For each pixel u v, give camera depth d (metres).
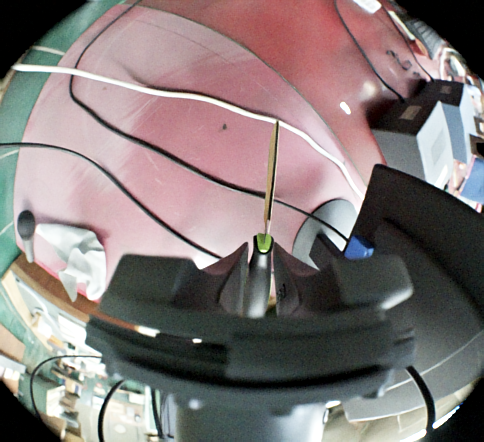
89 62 0.082
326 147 0.211
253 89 0.160
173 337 0.293
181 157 0.196
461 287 0.051
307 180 0.236
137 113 0.154
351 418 0.103
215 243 0.274
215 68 0.138
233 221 0.257
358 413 0.099
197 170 0.209
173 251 0.271
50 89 0.076
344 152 0.217
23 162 0.121
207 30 0.100
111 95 0.129
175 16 0.073
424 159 0.133
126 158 0.182
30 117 0.084
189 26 0.091
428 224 0.099
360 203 0.272
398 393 0.067
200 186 0.221
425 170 0.144
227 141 0.194
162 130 0.173
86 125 0.141
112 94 0.129
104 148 0.167
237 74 0.146
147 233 0.246
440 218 0.085
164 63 0.122
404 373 0.072
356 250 0.172
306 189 0.244
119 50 0.089
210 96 0.159
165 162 0.196
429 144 0.121
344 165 0.229
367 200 0.182
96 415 0.921
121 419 1.241
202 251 0.272
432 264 0.085
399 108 0.149
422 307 0.086
